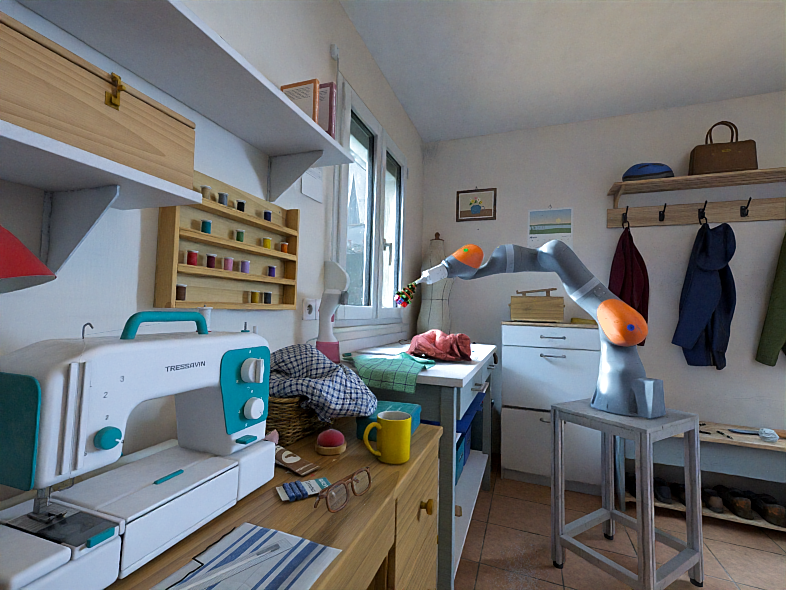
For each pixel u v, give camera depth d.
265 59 1.217
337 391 0.925
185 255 0.931
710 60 2.017
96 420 0.445
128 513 0.469
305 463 0.786
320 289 1.542
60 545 0.410
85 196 0.648
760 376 2.234
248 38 1.145
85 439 0.431
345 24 1.733
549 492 2.302
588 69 2.096
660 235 2.441
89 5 0.639
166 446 0.809
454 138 2.946
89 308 0.740
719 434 2.046
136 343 0.494
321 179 1.533
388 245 2.100
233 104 0.924
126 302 0.806
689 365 2.352
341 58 1.698
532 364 2.414
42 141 0.489
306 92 1.175
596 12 1.709
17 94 0.476
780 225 2.241
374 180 2.056
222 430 0.644
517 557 1.687
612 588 1.527
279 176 1.220
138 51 0.746
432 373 1.239
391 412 0.892
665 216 2.420
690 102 2.403
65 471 0.414
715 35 1.843
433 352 1.472
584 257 2.586
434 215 2.977
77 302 0.721
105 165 0.558
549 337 2.347
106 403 0.455
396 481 0.739
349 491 0.694
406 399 1.248
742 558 1.761
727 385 2.283
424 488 0.937
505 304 2.750
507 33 1.840
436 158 2.998
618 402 1.559
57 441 0.410
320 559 0.506
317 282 1.520
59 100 0.516
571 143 2.656
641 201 2.488
